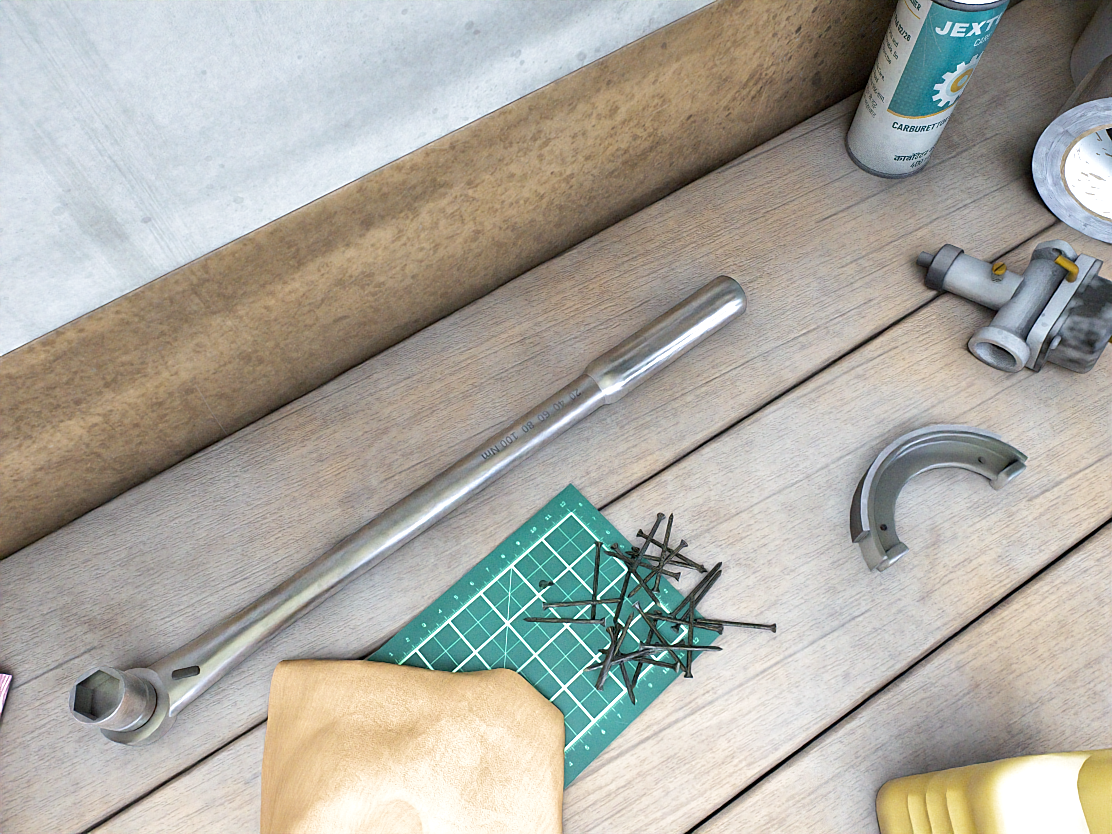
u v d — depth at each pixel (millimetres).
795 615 527
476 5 442
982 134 684
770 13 584
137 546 559
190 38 371
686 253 644
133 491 575
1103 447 568
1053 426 575
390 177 504
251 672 522
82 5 337
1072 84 703
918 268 632
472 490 550
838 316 616
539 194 597
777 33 606
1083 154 625
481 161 537
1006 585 531
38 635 536
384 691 479
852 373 597
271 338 557
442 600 535
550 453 578
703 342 611
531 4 462
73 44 346
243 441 589
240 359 556
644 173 650
